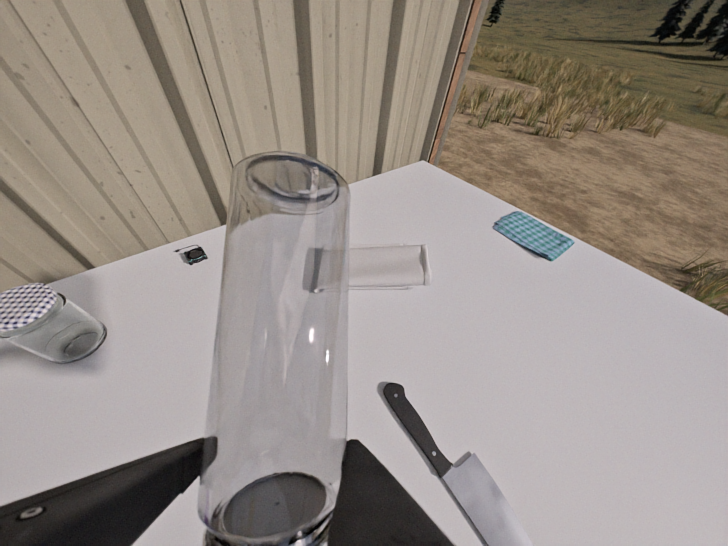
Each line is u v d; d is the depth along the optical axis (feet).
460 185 2.848
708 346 1.621
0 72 1.136
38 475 0.934
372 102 2.590
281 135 2.165
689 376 1.460
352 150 2.807
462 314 1.622
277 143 2.196
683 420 1.285
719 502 1.061
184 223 2.082
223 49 1.584
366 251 1.690
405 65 2.576
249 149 2.062
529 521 0.972
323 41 1.943
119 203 1.713
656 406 1.323
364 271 1.599
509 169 10.081
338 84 2.221
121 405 1.113
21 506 0.221
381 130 2.854
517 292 1.797
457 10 2.565
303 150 2.407
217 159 1.874
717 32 92.514
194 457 0.343
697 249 7.354
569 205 8.473
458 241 2.140
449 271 1.882
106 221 1.737
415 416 1.171
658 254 6.993
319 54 1.890
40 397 1.104
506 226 2.323
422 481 1.028
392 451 1.089
